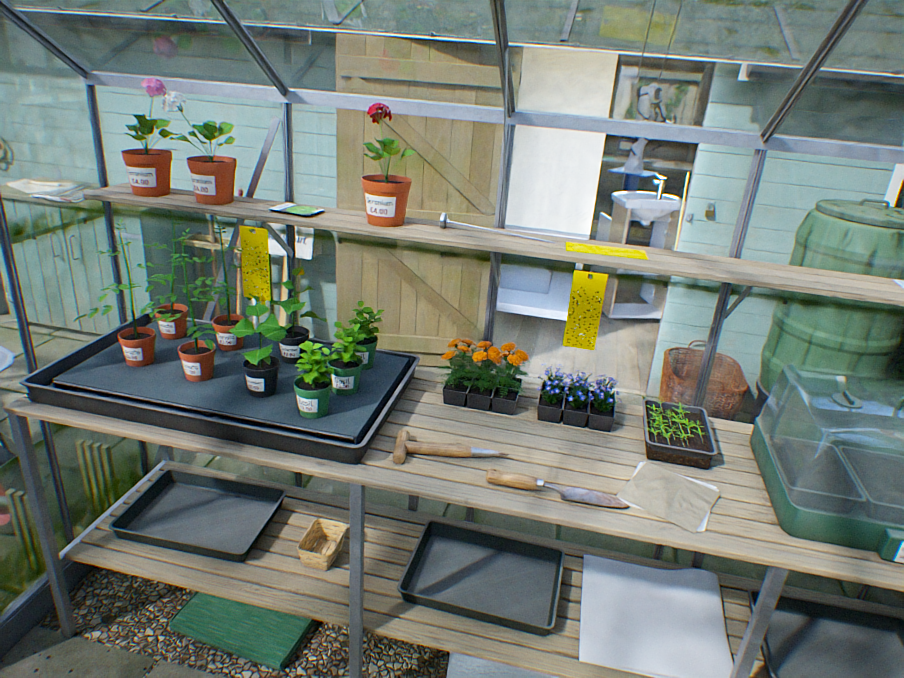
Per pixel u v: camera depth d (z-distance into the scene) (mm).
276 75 1663
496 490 1452
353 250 3461
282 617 2003
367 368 1790
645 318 4742
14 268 1692
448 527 1998
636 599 1821
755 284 1484
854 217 2574
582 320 1597
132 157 1730
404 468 1491
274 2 3351
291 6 3302
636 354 4137
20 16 1594
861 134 2911
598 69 3487
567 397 1778
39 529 1753
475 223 3378
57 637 1917
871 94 2843
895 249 2519
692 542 1328
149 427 1566
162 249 3590
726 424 1787
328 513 2077
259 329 1532
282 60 3342
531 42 2923
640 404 3527
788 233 3140
